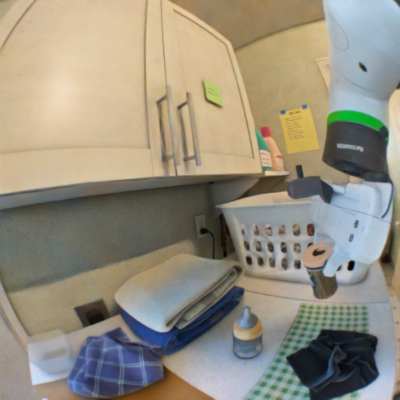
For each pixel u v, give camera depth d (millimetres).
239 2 596
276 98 1016
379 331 158
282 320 347
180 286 403
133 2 274
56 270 400
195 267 489
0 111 119
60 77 191
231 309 439
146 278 457
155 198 712
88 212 509
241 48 1084
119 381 173
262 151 777
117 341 283
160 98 327
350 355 151
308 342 243
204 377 219
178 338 320
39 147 181
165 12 358
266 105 1074
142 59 317
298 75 871
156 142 335
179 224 794
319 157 905
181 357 280
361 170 158
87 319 414
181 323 316
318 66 751
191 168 402
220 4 622
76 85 217
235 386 186
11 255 292
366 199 121
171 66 373
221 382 202
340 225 165
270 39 910
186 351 299
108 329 367
